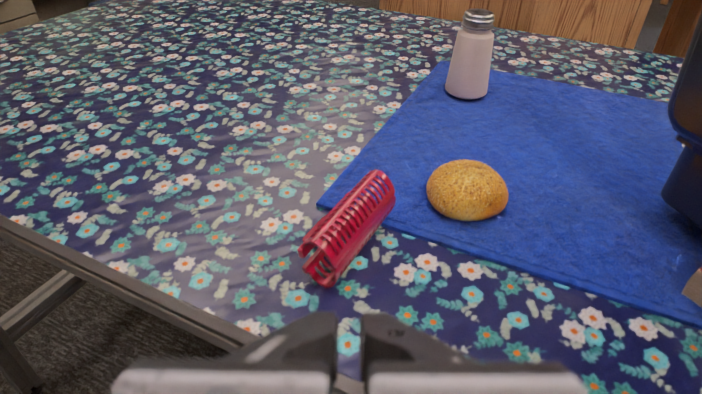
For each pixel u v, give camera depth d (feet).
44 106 1.925
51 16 9.221
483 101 1.988
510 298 1.132
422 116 1.866
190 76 2.190
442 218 1.353
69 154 1.626
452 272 1.200
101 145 1.678
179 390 0.289
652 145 1.714
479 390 0.287
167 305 1.167
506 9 3.292
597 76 2.276
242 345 1.196
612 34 3.097
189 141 1.709
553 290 1.154
